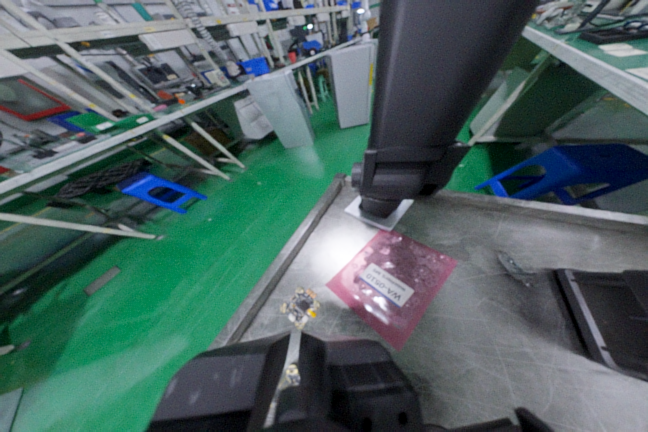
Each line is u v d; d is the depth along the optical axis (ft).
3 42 2.485
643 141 3.087
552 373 0.384
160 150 9.179
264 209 4.340
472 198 0.667
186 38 4.218
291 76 4.354
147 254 3.975
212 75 4.497
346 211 0.760
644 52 1.481
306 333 0.288
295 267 0.673
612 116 4.437
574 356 0.395
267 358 0.180
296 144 6.387
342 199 0.891
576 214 0.554
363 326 0.504
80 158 2.711
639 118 4.201
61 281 3.869
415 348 0.452
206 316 2.771
